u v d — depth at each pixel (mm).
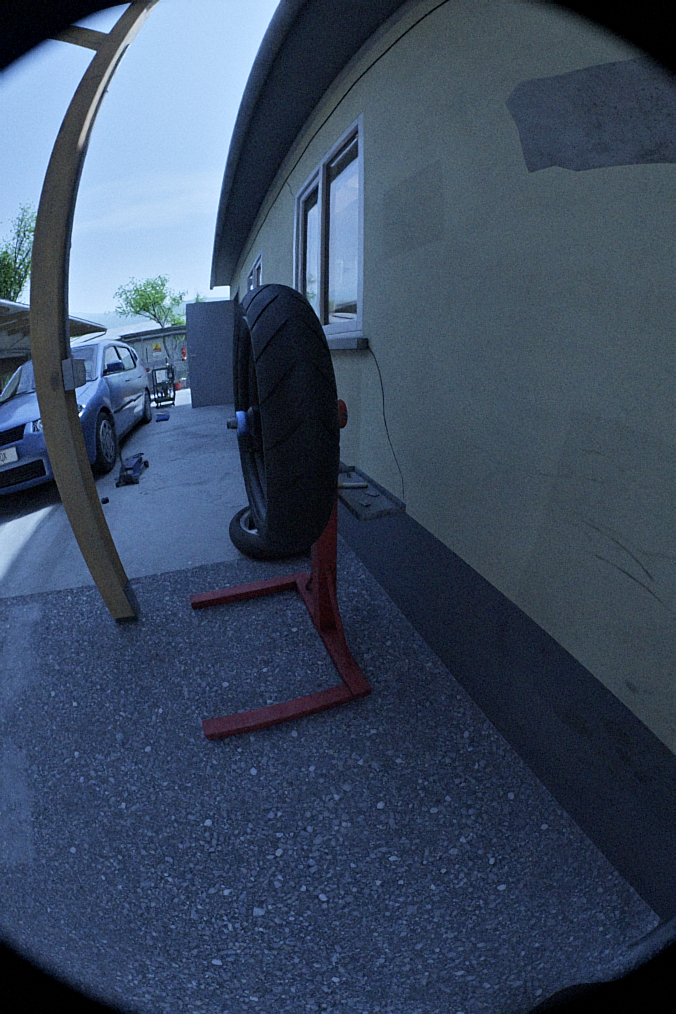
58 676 729
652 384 286
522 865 316
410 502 991
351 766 641
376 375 1035
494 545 680
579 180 224
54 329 545
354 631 1078
